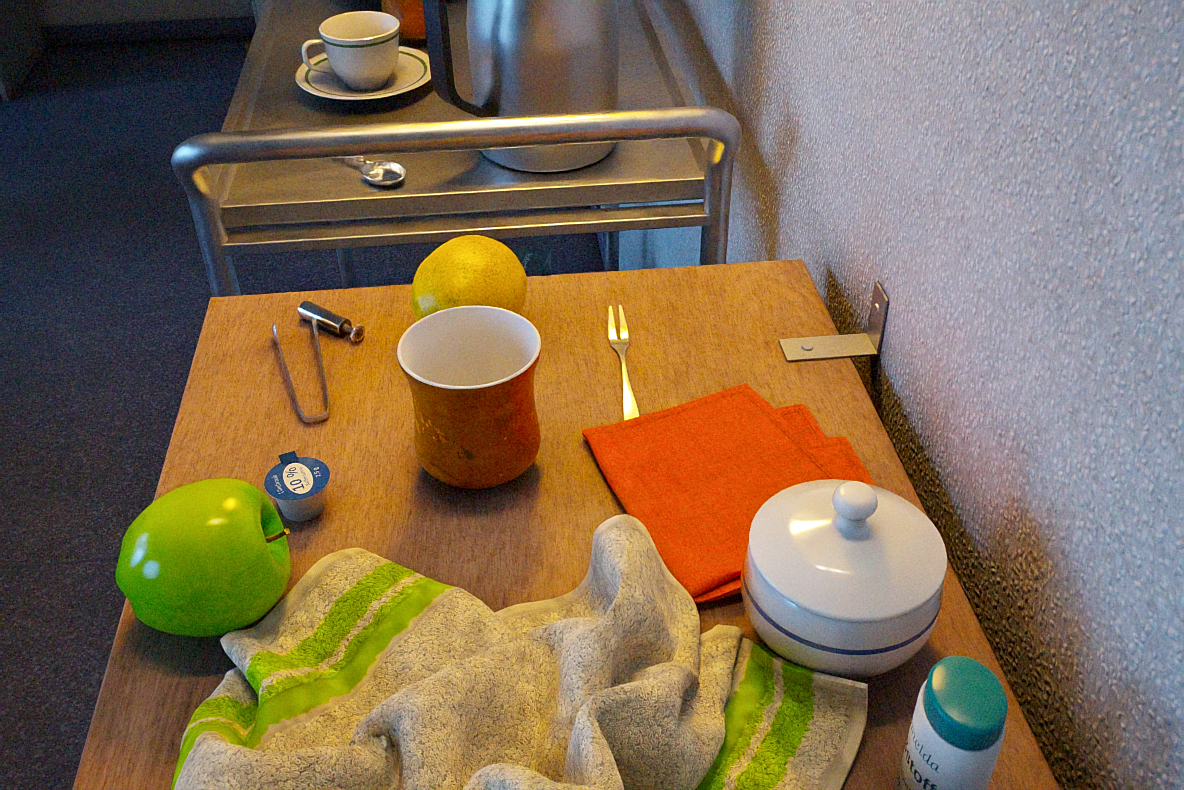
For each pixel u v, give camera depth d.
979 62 0.600
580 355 0.794
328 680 0.568
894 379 0.765
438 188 1.019
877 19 0.747
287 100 1.211
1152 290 0.458
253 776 0.475
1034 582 0.581
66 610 1.780
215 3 3.625
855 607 0.520
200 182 0.941
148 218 2.755
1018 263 0.573
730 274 0.875
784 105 0.990
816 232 0.922
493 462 0.658
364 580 0.599
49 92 3.353
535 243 2.645
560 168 1.069
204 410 0.750
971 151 0.618
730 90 1.197
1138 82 0.457
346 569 0.604
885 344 0.778
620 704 0.491
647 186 1.029
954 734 0.461
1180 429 0.446
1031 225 0.556
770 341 0.805
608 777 0.457
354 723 0.551
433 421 0.646
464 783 0.513
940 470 0.696
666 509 0.663
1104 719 0.521
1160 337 0.455
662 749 0.494
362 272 2.553
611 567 0.553
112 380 2.247
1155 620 0.474
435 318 0.675
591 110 1.048
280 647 0.581
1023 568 0.593
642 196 1.035
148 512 0.571
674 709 0.496
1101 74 0.484
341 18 1.220
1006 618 0.618
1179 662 0.459
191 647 0.595
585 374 0.777
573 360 0.789
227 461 0.710
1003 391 0.601
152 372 2.266
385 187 1.055
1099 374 0.503
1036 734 0.592
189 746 0.509
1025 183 0.559
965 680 0.472
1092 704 0.531
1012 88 0.566
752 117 1.109
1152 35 0.446
